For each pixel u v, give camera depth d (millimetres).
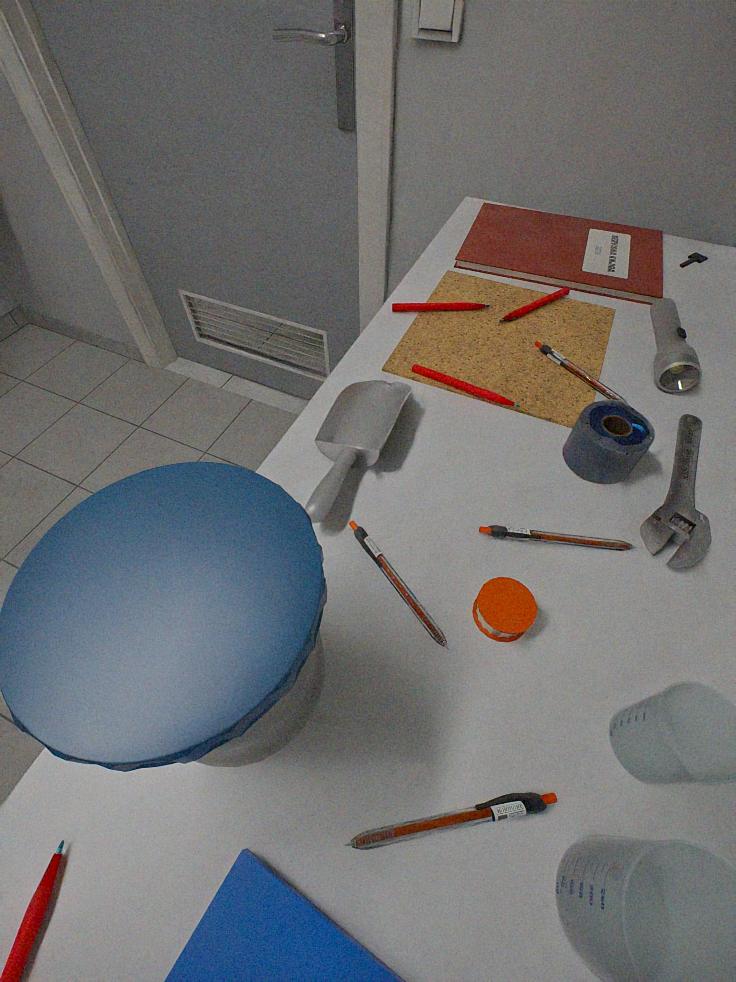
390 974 250
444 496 455
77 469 1563
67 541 230
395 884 282
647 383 553
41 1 1062
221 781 314
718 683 351
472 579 402
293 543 229
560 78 730
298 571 220
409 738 329
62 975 259
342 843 294
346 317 1374
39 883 276
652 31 653
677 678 353
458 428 509
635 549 420
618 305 650
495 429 508
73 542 229
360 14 768
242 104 1043
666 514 425
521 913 275
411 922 272
